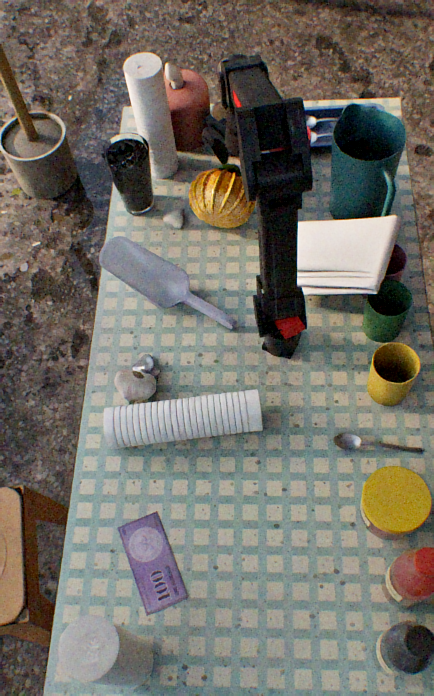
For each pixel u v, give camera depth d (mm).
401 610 974
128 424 1067
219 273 1273
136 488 1086
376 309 1202
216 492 1074
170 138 1320
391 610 975
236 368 1176
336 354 1176
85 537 1054
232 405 1069
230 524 1049
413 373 1086
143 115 1250
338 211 1280
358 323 1203
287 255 990
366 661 946
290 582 1002
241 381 1164
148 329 1225
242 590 1001
